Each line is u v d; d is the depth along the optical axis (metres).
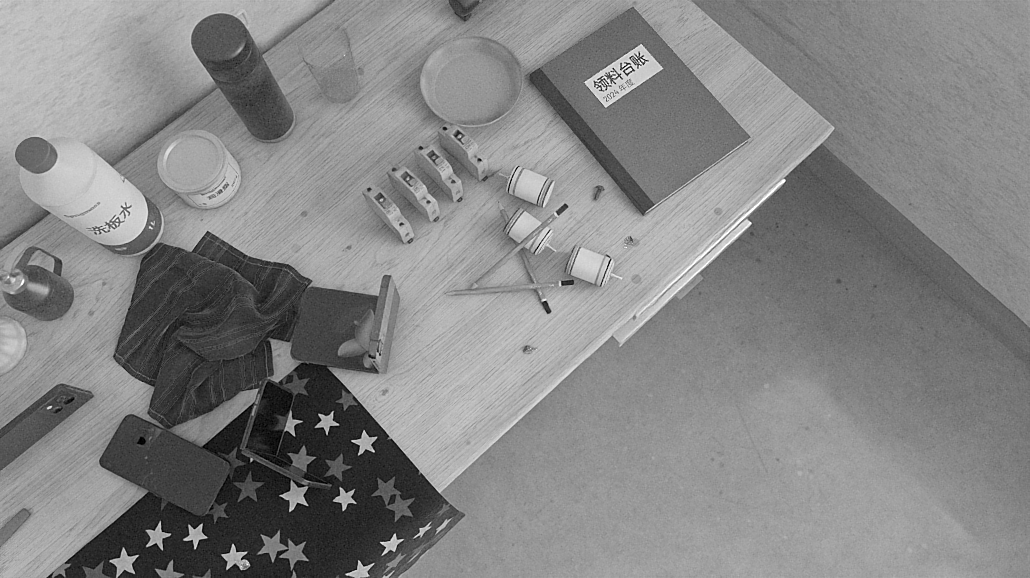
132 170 1.102
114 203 0.949
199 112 1.126
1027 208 1.483
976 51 1.335
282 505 0.973
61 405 0.971
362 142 1.112
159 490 0.971
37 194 0.881
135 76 1.040
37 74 0.930
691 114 1.103
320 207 1.085
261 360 1.021
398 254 1.066
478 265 1.061
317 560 0.951
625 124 1.100
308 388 1.013
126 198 0.972
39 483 0.987
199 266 1.044
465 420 1.004
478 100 1.123
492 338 1.033
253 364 1.018
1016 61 1.288
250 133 1.108
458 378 1.019
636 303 1.045
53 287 1.004
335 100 1.130
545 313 1.042
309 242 1.071
